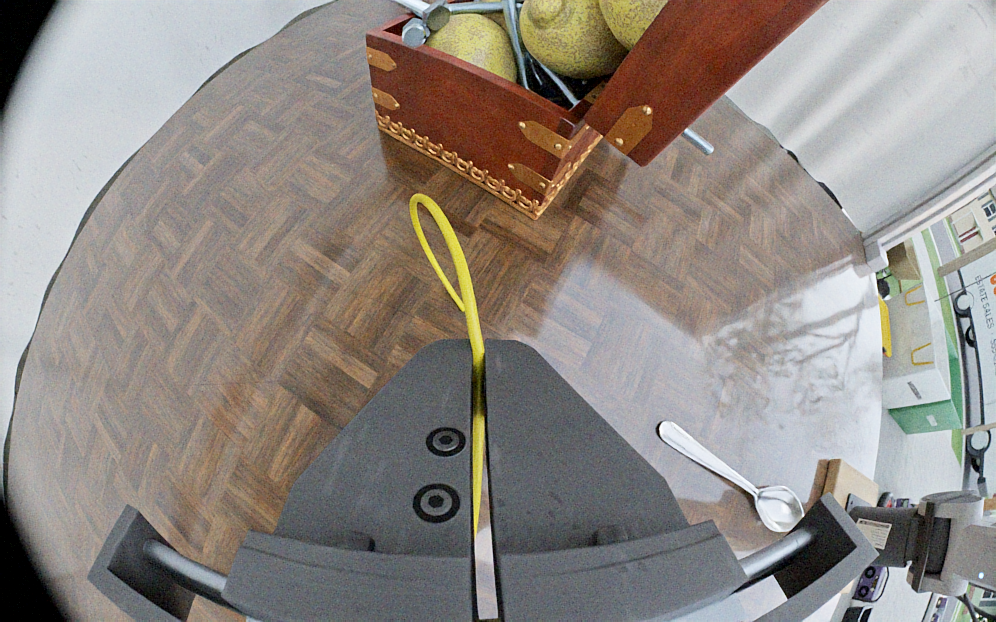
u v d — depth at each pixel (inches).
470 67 6.53
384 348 7.89
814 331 11.97
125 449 4.39
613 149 12.15
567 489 2.14
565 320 9.26
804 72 12.61
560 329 9.14
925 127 9.00
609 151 12.05
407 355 7.97
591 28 5.61
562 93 7.63
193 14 5.92
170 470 4.93
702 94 4.47
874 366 12.93
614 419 8.63
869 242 16.36
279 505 5.83
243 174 8.31
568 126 6.60
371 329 7.95
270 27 10.44
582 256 10.08
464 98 7.26
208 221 7.50
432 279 8.77
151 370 5.59
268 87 9.73
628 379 9.11
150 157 7.30
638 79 4.89
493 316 8.83
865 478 9.44
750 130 16.51
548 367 3.61
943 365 46.11
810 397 10.69
